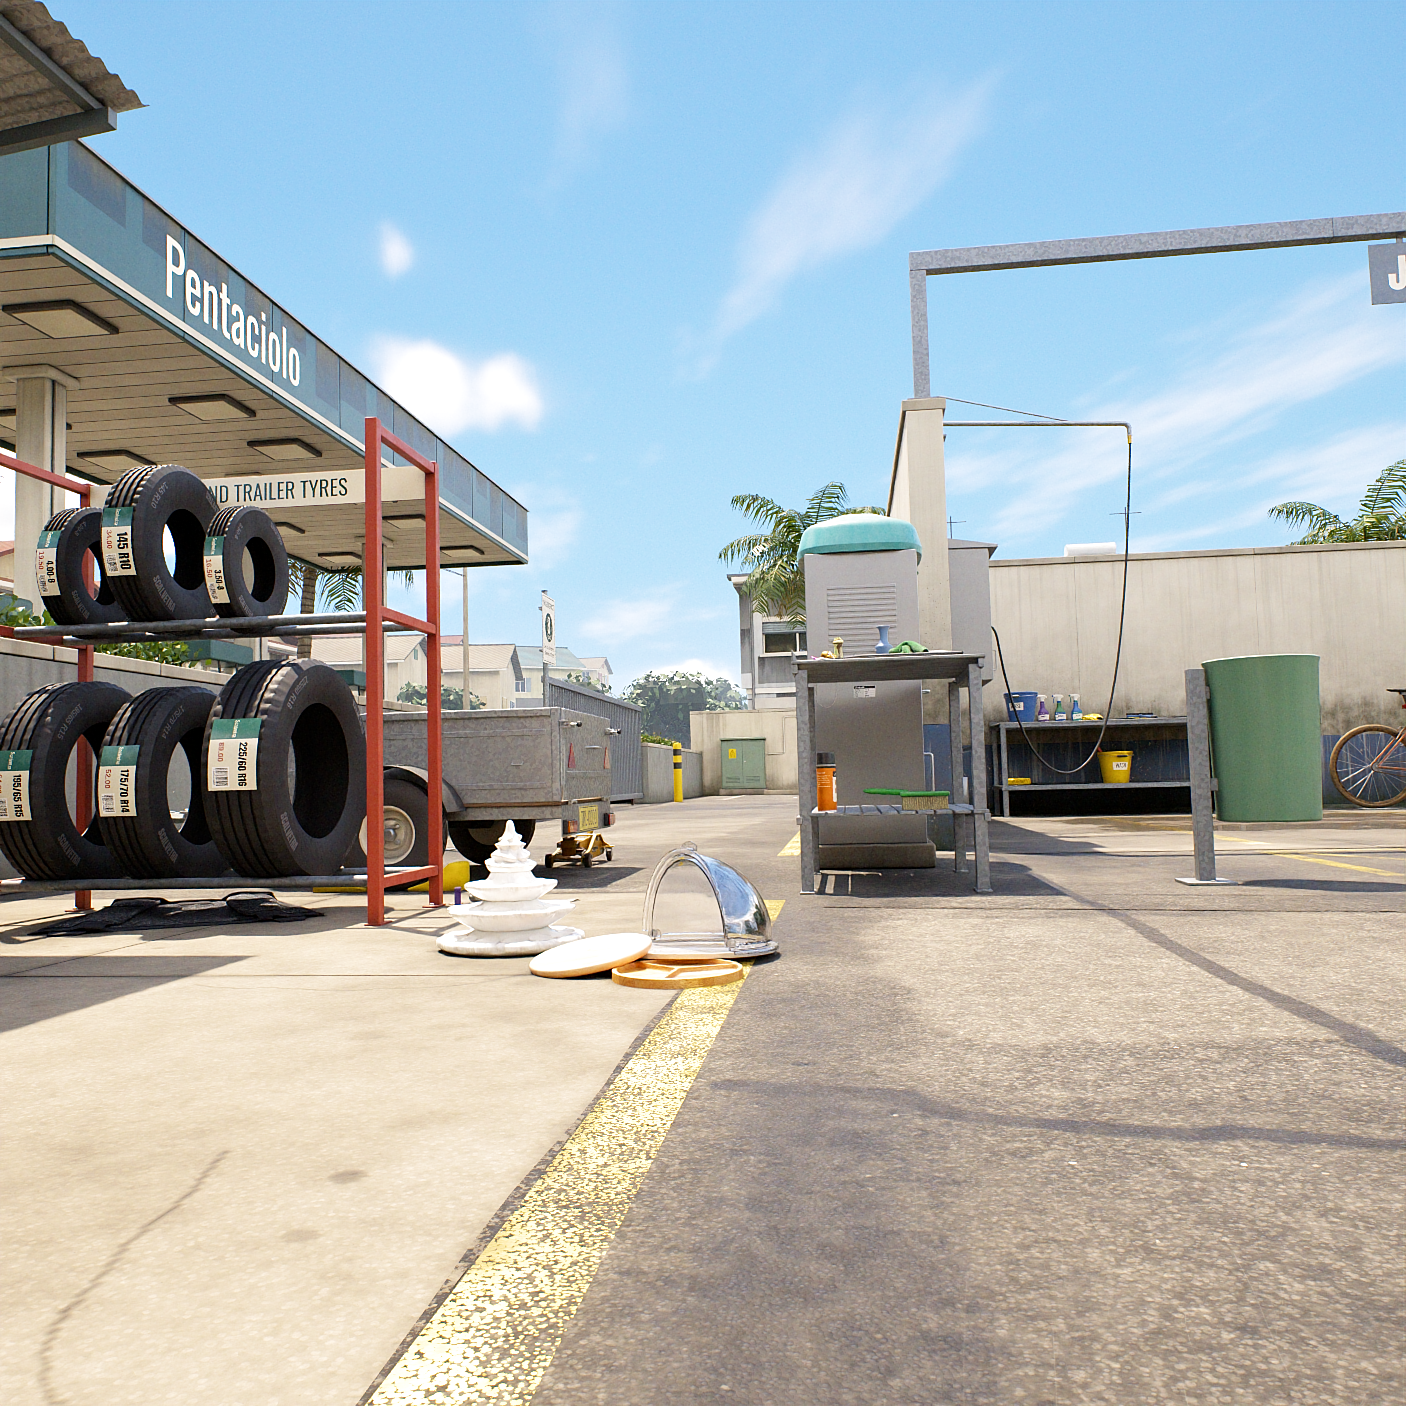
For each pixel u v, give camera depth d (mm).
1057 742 10057
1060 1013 1795
